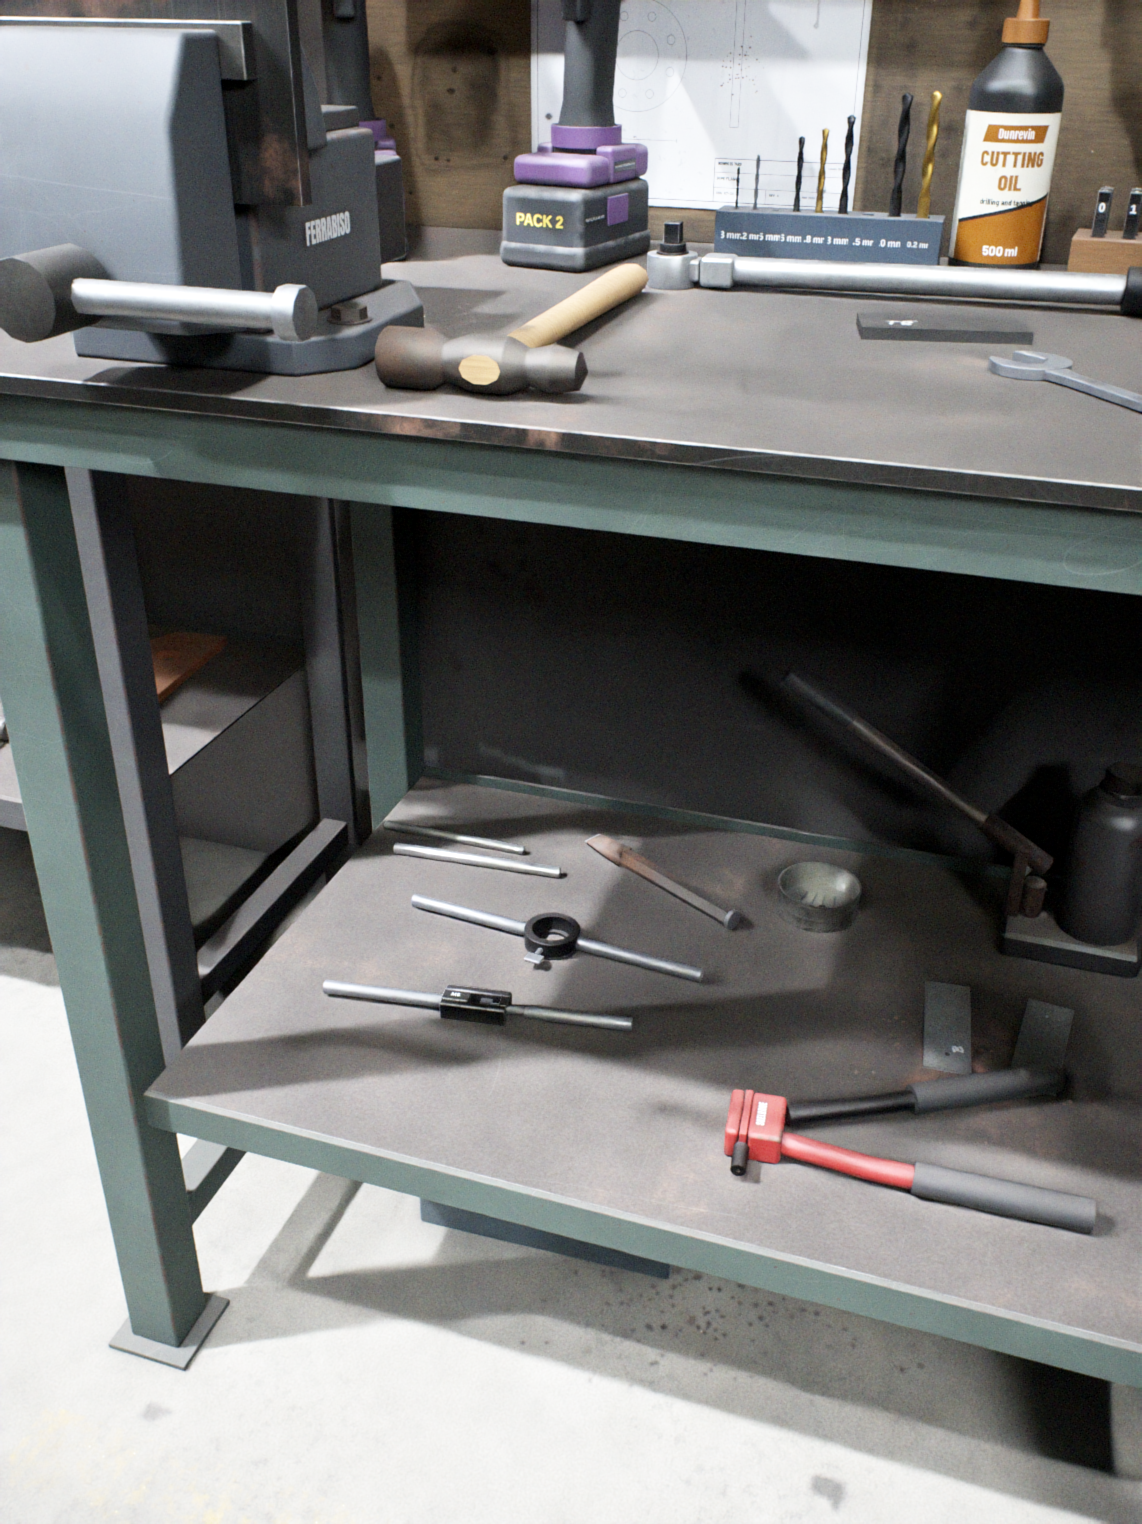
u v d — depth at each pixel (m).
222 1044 1.209
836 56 1.174
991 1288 0.988
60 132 0.708
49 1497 1.162
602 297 0.947
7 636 0.954
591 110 1.131
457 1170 1.082
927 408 0.772
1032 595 1.346
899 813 1.497
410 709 1.562
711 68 1.209
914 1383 1.265
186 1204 1.253
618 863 1.456
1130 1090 1.168
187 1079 1.169
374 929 1.359
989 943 1.348
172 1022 1.505
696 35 1.201
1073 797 1.426
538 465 0.754
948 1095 1.128
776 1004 1.264
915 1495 1.170
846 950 1.336
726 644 1.472
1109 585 0.687
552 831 1.521
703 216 1.267
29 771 1.006
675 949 1.335
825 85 1.187
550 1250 1.390
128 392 0.801
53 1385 1.255
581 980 1.292
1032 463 0.683
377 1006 1.256
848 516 0.713
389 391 0.794
